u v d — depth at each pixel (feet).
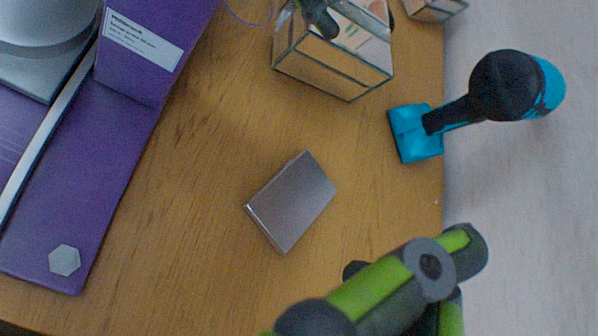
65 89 0.683
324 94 1.282
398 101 1.577
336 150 1.242
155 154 0.846
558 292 1.055
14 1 0.626
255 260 0.935
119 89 0.763
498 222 1.361
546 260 1.136
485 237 1.382
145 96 0.768
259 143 1.045
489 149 1.547
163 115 0.884
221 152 0.959
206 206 0.891
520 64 0.897
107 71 0.704
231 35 1.089
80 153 0.701
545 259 1.141
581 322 0.950
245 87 1.069
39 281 0.595
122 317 0.705
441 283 0.264
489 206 1.428
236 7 1.133
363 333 0.220
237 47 1.091
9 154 0.614
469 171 1.592
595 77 1.226
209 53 1.020
